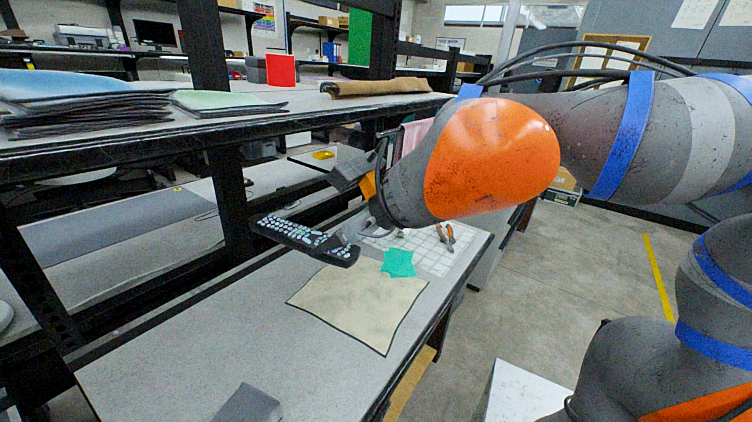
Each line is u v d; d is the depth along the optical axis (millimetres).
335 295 857
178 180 3335
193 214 1193
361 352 700
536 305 2006
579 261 2527
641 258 2650
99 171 826
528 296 2081
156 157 415
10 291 772
